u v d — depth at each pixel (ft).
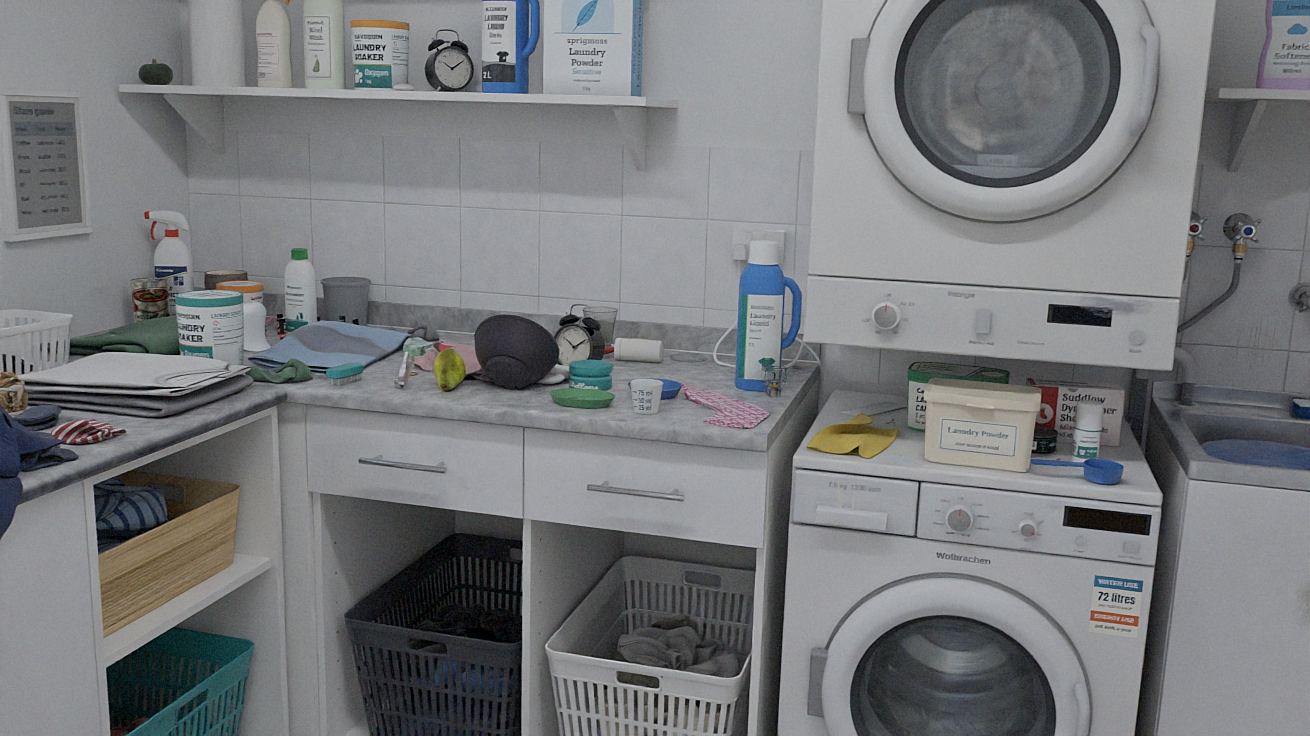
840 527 6.677
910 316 6.476
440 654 7.528
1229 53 7.396
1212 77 7.447
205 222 9.662
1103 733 6.441
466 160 8.931
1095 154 5.937
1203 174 7.555
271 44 8.621
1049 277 6.251
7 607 5.303
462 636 8.038
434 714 7.687
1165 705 6.629
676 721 7.680
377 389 7.213
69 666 5.710
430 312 9.203
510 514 7.040
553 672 7.339
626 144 8.565
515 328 7.134
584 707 7.335
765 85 8.222
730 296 8.561
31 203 8.003
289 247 9.490
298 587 7.575
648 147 8.524
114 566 6.200
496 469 7.010
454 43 8.520
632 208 8.642
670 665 7.789
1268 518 6.297
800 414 7.663
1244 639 6.446
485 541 9.227
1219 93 6.751
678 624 8.535
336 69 8.542
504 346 7.121
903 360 8.302
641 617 9.219
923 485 6.450
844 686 6.647
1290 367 7.624
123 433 6.081
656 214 8.600
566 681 8.011
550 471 6.915
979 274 6.347
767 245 7.332
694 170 8.462
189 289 9.055
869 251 6.485
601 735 7.364
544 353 7.203
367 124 9.112
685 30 8.304
